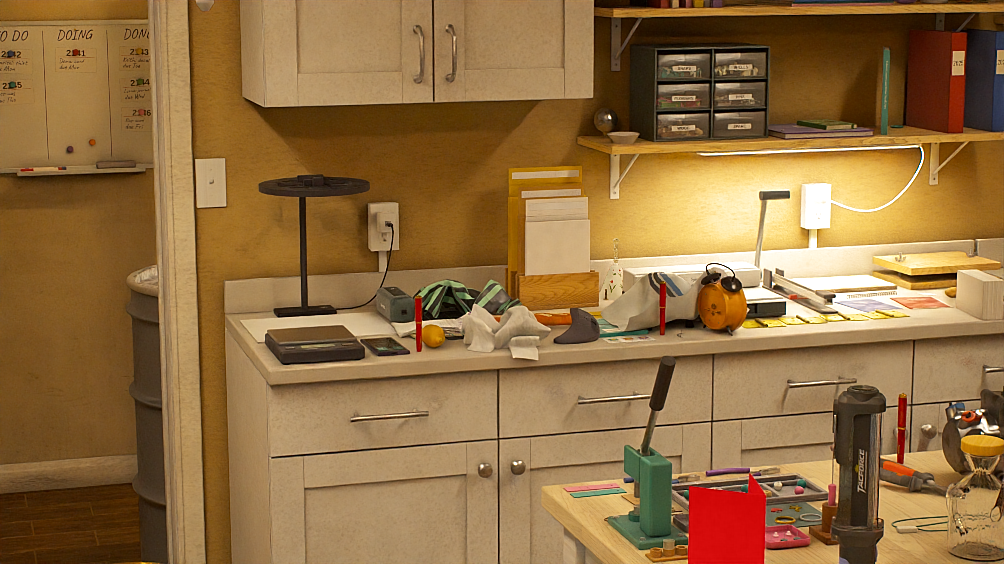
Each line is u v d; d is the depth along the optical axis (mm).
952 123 4601
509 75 4151
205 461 4429
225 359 4401
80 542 5534
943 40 4596
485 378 3943
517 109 4505
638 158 4618
